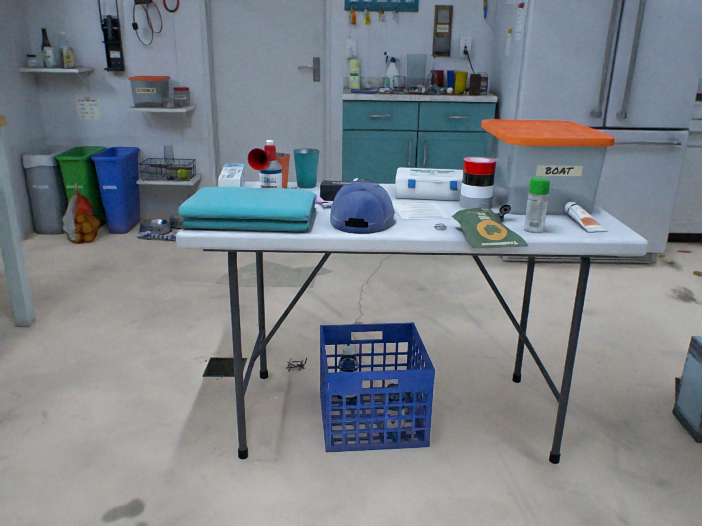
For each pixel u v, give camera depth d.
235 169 2.009
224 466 1.855
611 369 2.435
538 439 2.004
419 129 3.643
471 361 2.478
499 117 3.643
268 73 4.017
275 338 2.637
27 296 2.681
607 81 3.155
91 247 3.702
